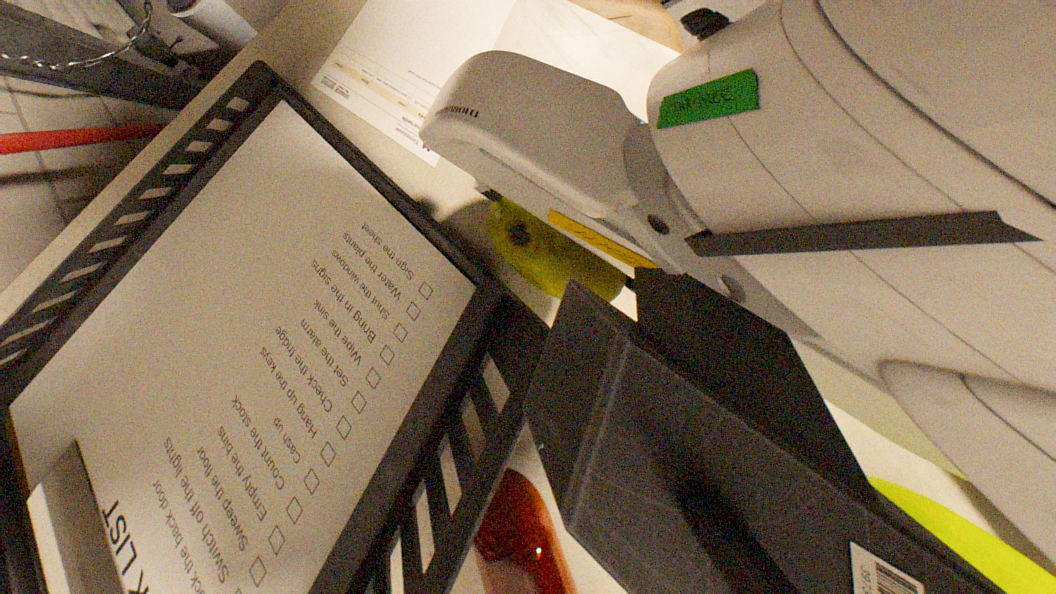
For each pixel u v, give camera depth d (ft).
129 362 0.692
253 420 0.616
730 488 0.203
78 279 0.720
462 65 0.512
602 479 0.219
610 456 0.222
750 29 0.225
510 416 0.463
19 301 0.812
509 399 0.482
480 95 0.413
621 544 0.207
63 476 0.609
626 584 0.201
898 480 0.485
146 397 0.659
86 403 0.671
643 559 0.202
